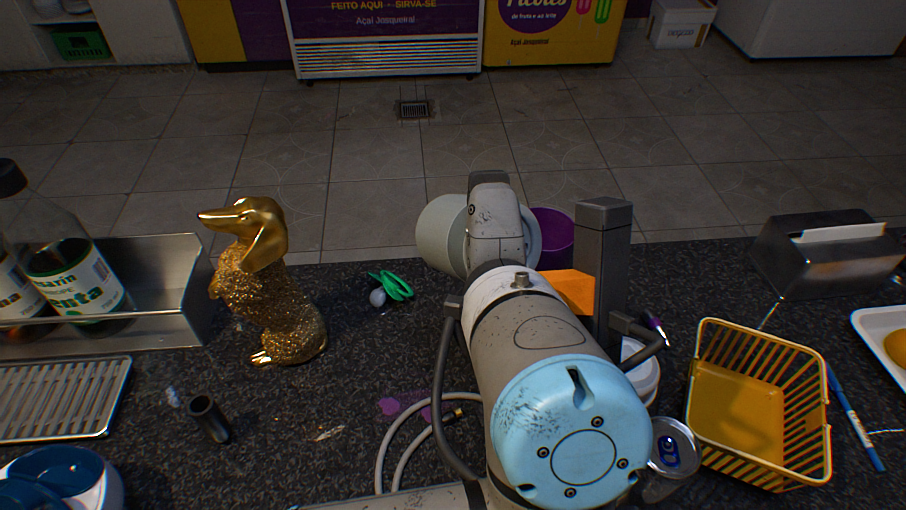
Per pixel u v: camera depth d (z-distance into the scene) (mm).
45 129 2757
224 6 2883
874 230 719
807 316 727
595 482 200
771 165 2597
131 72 3184
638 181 2488
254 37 3024
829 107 3014
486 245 343
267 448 586
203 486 556
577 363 202
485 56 3112
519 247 346
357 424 608
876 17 3163
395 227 2242
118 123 2803
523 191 2427
